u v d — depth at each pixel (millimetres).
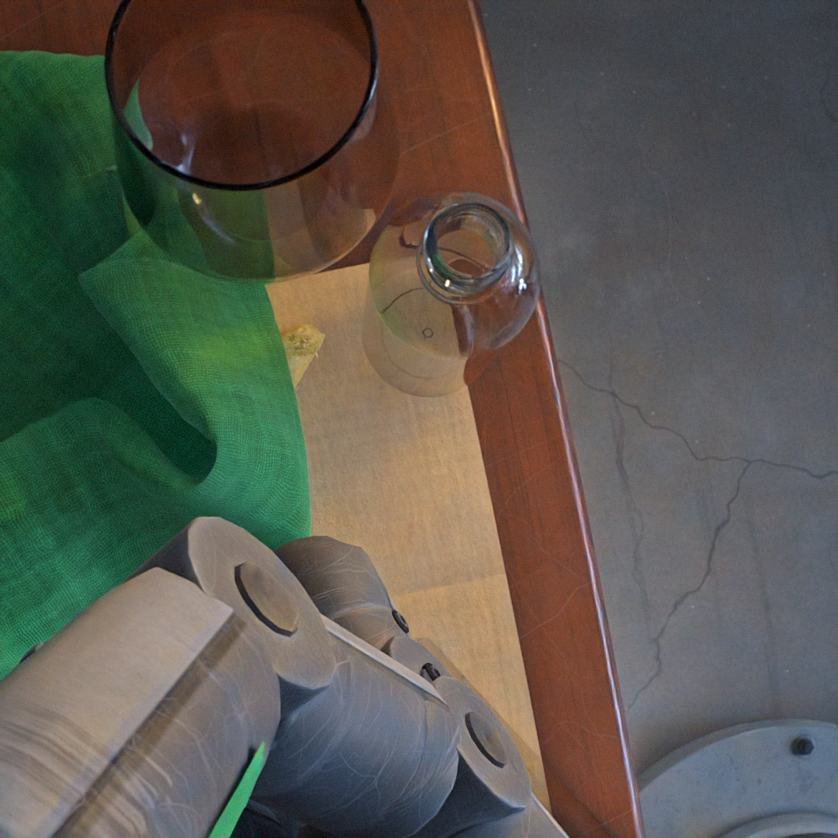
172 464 342
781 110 1272
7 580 362
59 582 367
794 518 1345
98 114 351
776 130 1275
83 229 351
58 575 366
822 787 1347
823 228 1294
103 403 345
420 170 367
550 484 383
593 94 1264
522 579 388
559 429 381
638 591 1353
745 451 1332
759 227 1292
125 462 339
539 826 124
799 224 1293
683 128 1272
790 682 1375
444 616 385
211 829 77
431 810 116
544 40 1253
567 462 383
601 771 399
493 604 385
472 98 363
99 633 79
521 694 390
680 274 1298
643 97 1266
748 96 1268
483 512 381
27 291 367
